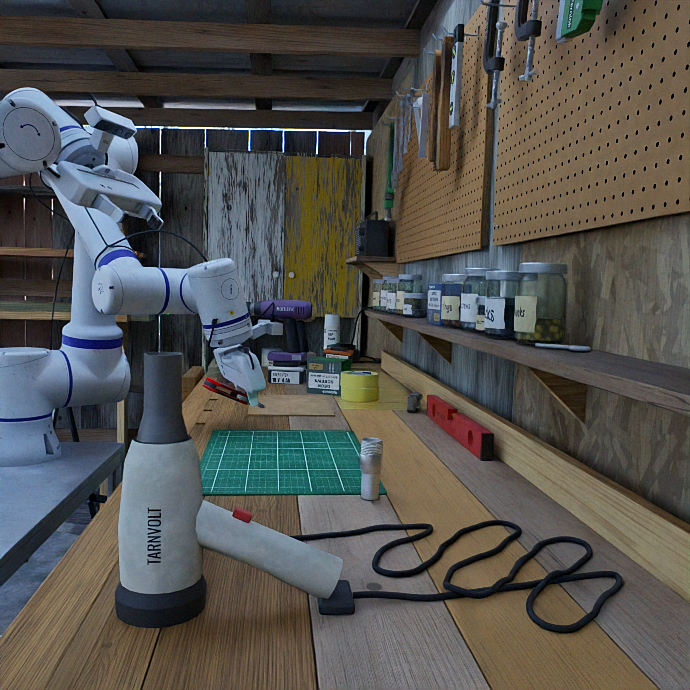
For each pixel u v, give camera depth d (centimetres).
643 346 89.0
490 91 151.8
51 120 94.4
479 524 88.5
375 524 89.1
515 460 118.1
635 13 88.5
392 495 101.9
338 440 136.6
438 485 107.9
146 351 367.3
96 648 57.0
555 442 115.9
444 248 185.5
